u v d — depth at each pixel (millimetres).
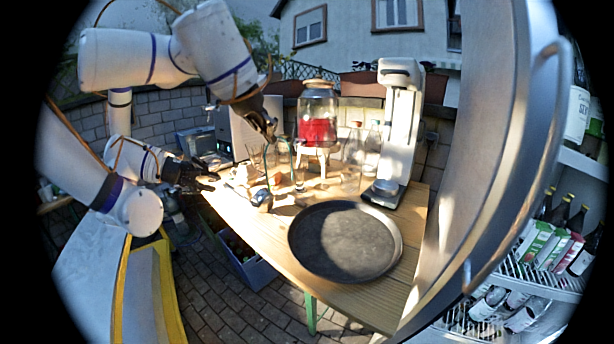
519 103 107
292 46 5338
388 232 420
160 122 1249
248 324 677
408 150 575
